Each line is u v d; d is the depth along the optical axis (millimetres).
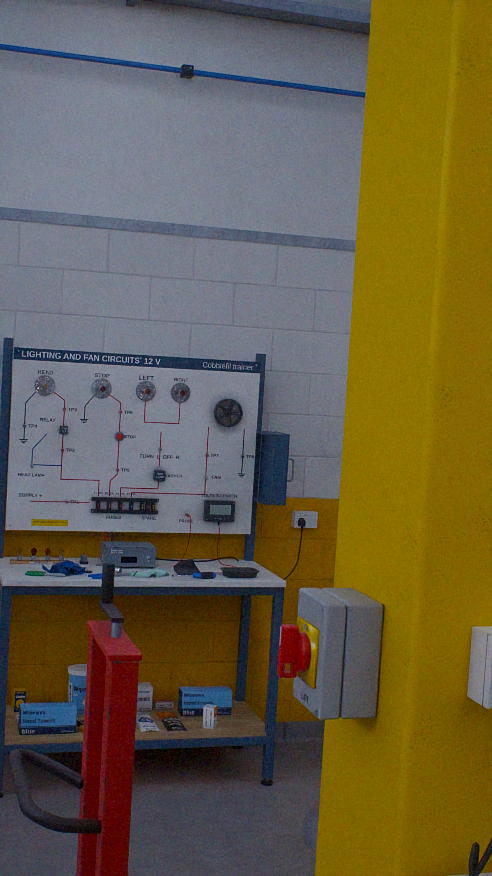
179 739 4945
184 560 4990
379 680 1296
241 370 5339
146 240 5301
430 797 1236
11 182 5115
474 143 1193
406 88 1290
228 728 5090
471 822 1253
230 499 5372
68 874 4086
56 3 5109
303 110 5461
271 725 5054
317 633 1285
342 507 1427
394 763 1249
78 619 5348
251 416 5369
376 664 1292
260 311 5478
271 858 4321
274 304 5495
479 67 1188
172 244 5336
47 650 5319
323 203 5524
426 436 1209
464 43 1181
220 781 5086
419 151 1249
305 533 5627
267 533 5573
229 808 4783
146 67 5157
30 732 4842
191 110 5313
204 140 5341
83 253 5226
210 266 5394
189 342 5394
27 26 5083
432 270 1206
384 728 1278
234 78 5271
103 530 5217
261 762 5362
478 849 1211
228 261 5416
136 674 2008
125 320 5303
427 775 1233
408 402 1251
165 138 5290
